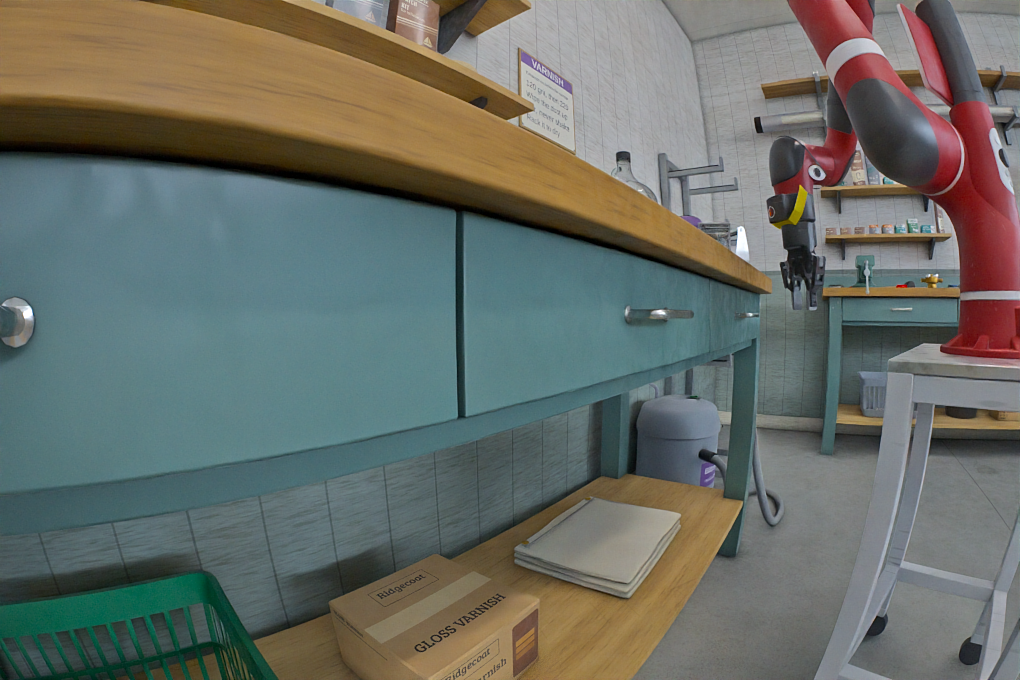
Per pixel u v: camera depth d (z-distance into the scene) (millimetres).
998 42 1200
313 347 184
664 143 2079
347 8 536
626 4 1815
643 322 461
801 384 2470
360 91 158
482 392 270
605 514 1050
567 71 1355
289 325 174
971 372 319
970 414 1482
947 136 375
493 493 1096
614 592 755
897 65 1806
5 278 77
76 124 83
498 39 1076
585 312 365
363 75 158
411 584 604
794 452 2061
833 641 429
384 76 166
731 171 2707
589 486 1365
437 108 191
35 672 177
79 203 99
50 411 92
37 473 84
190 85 104
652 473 1565
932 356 419
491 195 238
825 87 2107
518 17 1143
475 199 246
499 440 1112
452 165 200
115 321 115
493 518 1096
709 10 2332
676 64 2387
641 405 1817
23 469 80
